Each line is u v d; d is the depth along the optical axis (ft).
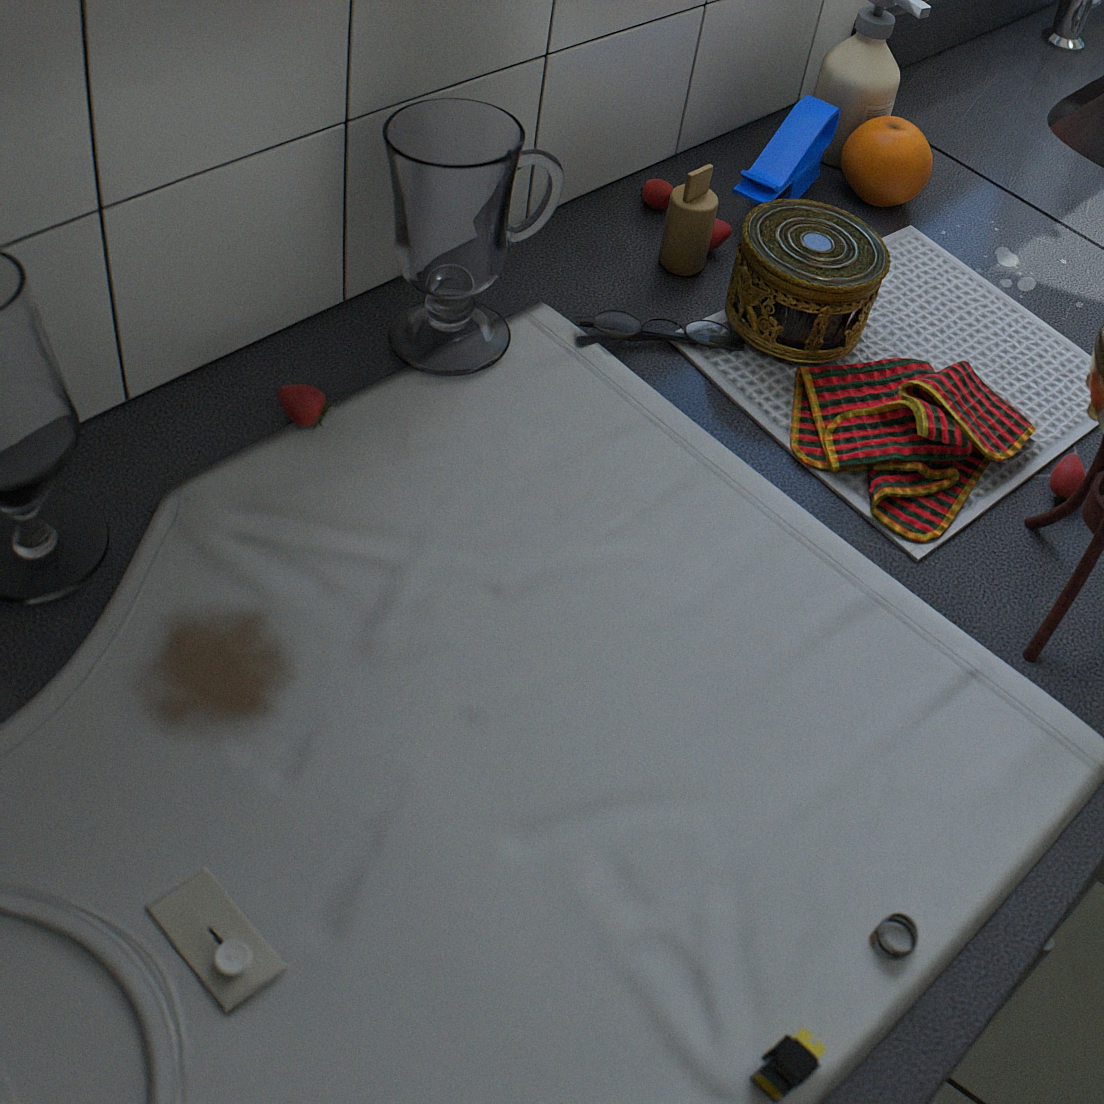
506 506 2.152
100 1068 1.215
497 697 1.839
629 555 2.147
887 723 2.010
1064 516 2.397
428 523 2.068
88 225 1.831
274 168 2.127
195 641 1.732
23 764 1.470
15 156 1.658
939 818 1.889
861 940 1.683
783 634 2.103
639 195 2.996
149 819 1.483
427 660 1.852
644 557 2.153
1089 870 1.886
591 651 1.962
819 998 1.591
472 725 1.785
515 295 2.628
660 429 2.414
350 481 2.086
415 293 2.541
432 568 1.996
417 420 2.251
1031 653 2.214
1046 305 3.141
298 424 2.160
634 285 2.768
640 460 2.336
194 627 1.751
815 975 1.618
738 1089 1.450
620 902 1.625
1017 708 2.103
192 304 2.102
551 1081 1.384
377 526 2.028
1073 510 2.375
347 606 1.882
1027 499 2.562
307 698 1.726
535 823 1.686
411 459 2.170
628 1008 1.499
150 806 1.498
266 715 1.679
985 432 2.571
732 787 1.833
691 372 2.595
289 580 1.883
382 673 1.806
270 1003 1.347
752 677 2.013
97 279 1.893
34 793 1.444
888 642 2.150
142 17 1.747
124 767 1.528
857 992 1.614
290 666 1.760
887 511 2.403
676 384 2.553
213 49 1.892
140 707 1.610
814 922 1.685
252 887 1.464
